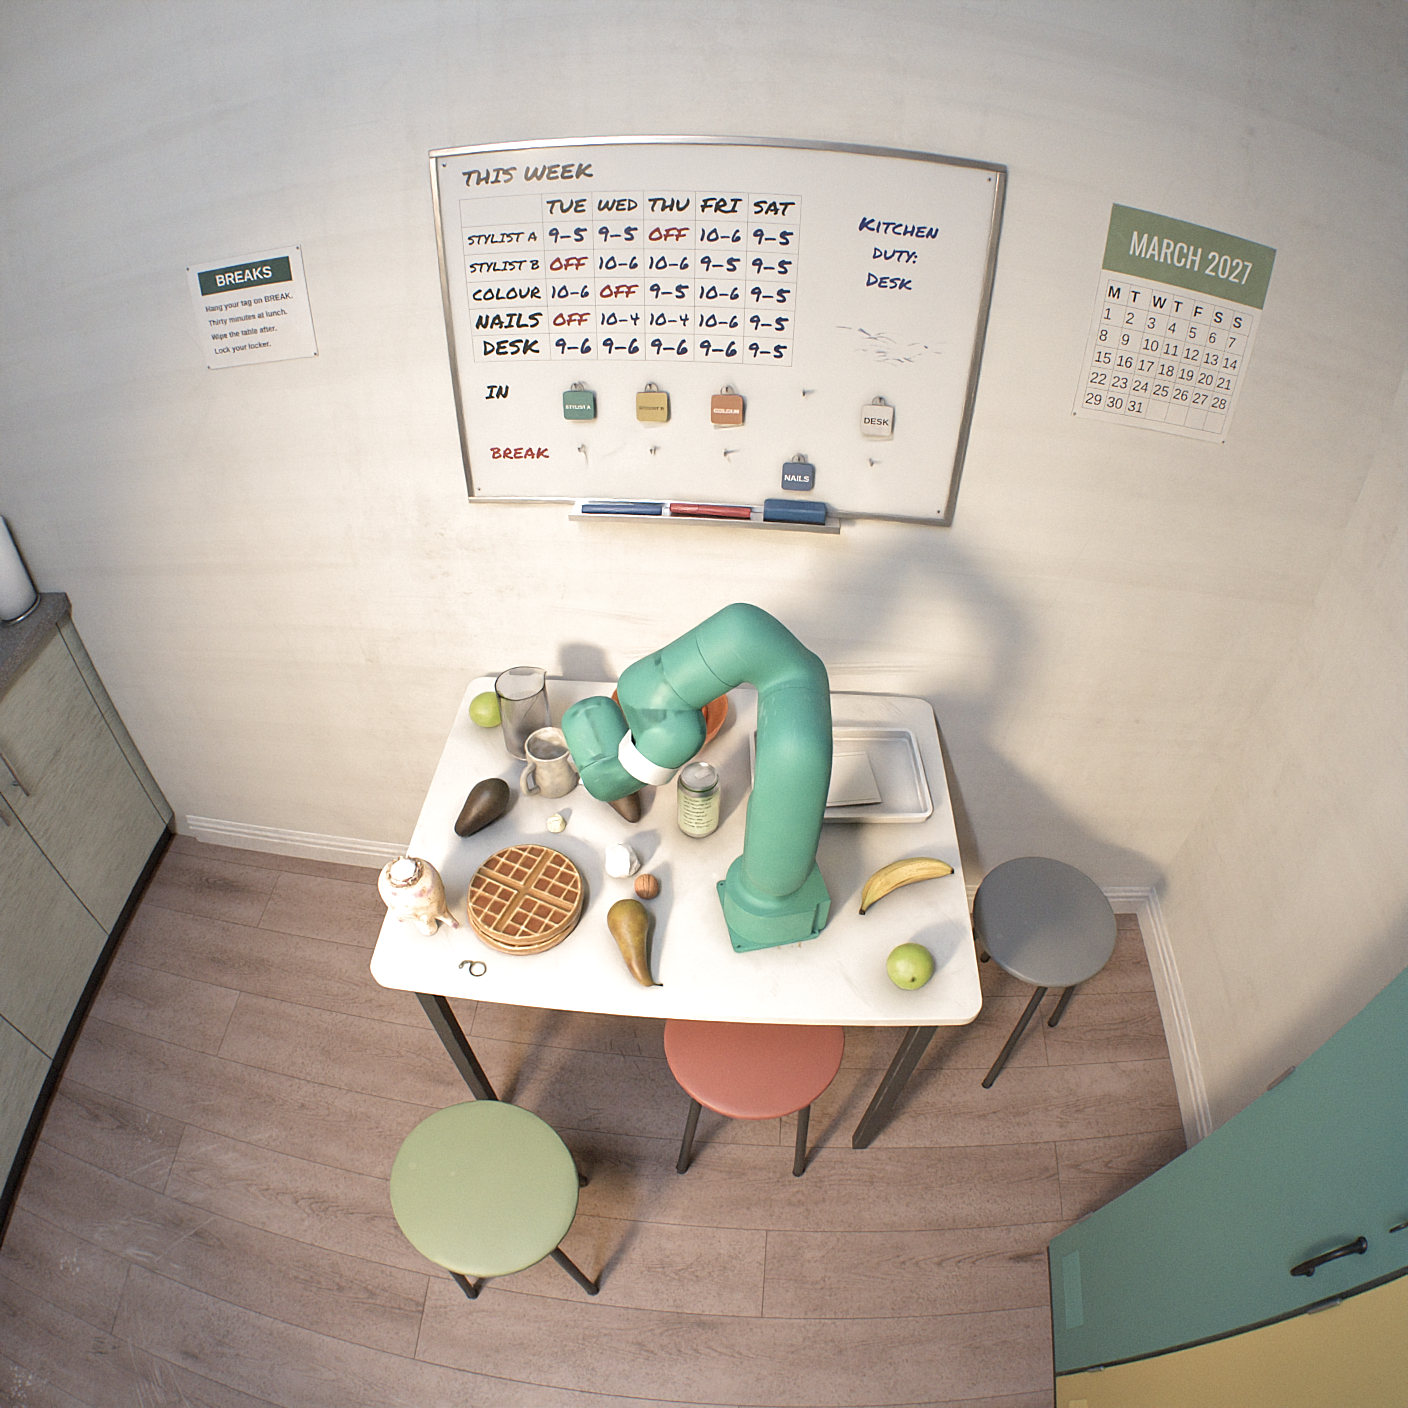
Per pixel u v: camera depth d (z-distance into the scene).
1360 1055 0.649
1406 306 0.938
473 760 1.462
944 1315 1.342
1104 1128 1.629
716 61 0.890
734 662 0.873
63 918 1.621
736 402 1.224
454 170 0.999
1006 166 0.950
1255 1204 0.762
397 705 1.756
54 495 1.408
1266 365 1.078
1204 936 1.713
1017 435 1.238
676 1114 1.702
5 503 1.420
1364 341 1.003
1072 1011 1.867
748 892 1.167
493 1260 1.069
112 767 1.842
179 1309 1.227
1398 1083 0.575
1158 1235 0.970
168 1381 1.093
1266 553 1.315
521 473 1.348
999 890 1.606
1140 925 2.039
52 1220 1.299
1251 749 1.596
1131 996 1.886
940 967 1.167
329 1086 1.693
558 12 0.844
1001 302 1.093
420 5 0.827
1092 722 1.637
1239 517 1.276
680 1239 1.488
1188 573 1.370
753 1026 1.399
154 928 1.961
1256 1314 0.675
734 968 1.170
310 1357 1.212
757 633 0.867
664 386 1.229
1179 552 1.343
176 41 0.815
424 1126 1.231
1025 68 0.844
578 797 1.405
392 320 1.176
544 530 1.436
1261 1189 0.760
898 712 1.569
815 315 1.132
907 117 0.922
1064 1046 1.798
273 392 1.262
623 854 1.255
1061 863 1.654
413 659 1.662
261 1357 1.189
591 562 1.475
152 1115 1.564
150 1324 1.182
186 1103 1.605
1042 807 1.823
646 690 0.919
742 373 1.205
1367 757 1.179
